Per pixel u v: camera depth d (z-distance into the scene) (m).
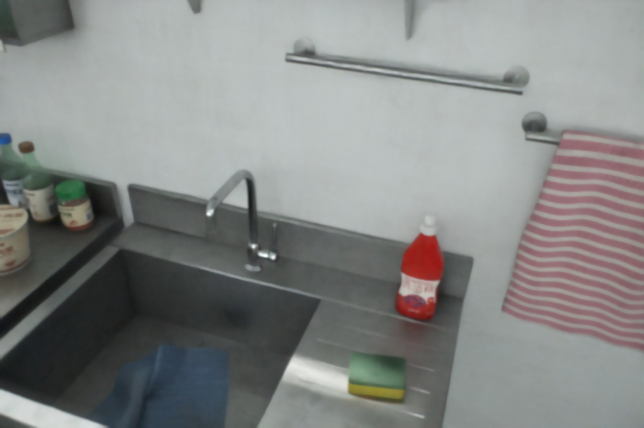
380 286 1.126
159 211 1.241
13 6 0.926
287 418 0.856
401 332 1.019
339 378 0.925
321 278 1.140
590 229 0.872
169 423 1.058
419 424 0.855
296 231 1.144
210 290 1.186
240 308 1.186
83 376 1.154
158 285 1.234
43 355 1.037
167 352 1.145
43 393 1.059
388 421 0.858
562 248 0.904
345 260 1.143
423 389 0.910
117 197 1.277
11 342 0.965
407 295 1.025
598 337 0.977
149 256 1.190
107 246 1.205
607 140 0.800
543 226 0.886
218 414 1.086
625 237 0.858
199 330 1.274
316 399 0.888
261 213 1.157
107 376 1.156
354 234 1.105
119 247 1.207
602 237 0.868
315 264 1.178
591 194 0.842
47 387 1.067
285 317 1.156
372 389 0.886
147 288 1.252
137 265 1.219
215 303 1.204
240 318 1.204
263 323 1.189
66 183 1.220
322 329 1.018
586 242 0.885
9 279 1.104
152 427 1.055
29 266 1.139
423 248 0.962
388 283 1.135
